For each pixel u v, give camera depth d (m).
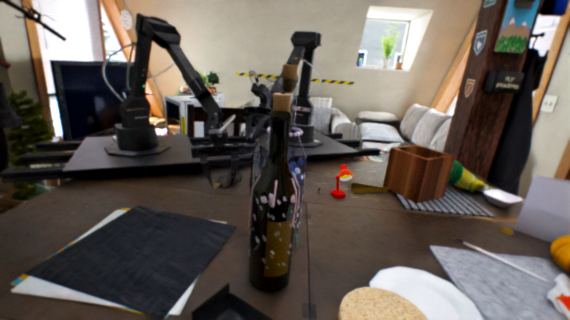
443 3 3.091
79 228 0.612
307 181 0.954
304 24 3.453
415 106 3.624
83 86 2.591
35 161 0.920
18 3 2.270
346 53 3.668
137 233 0.605
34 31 2.409
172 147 1.082
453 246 0.648
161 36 0.815
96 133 2.810
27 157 0.907
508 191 1.183
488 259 0.602
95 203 0.717
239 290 0.479
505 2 1.011
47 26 1.795
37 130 2.027
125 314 0.419
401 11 3.352
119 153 0.948
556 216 0.676
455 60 3.494
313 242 0.625
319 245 0.616
